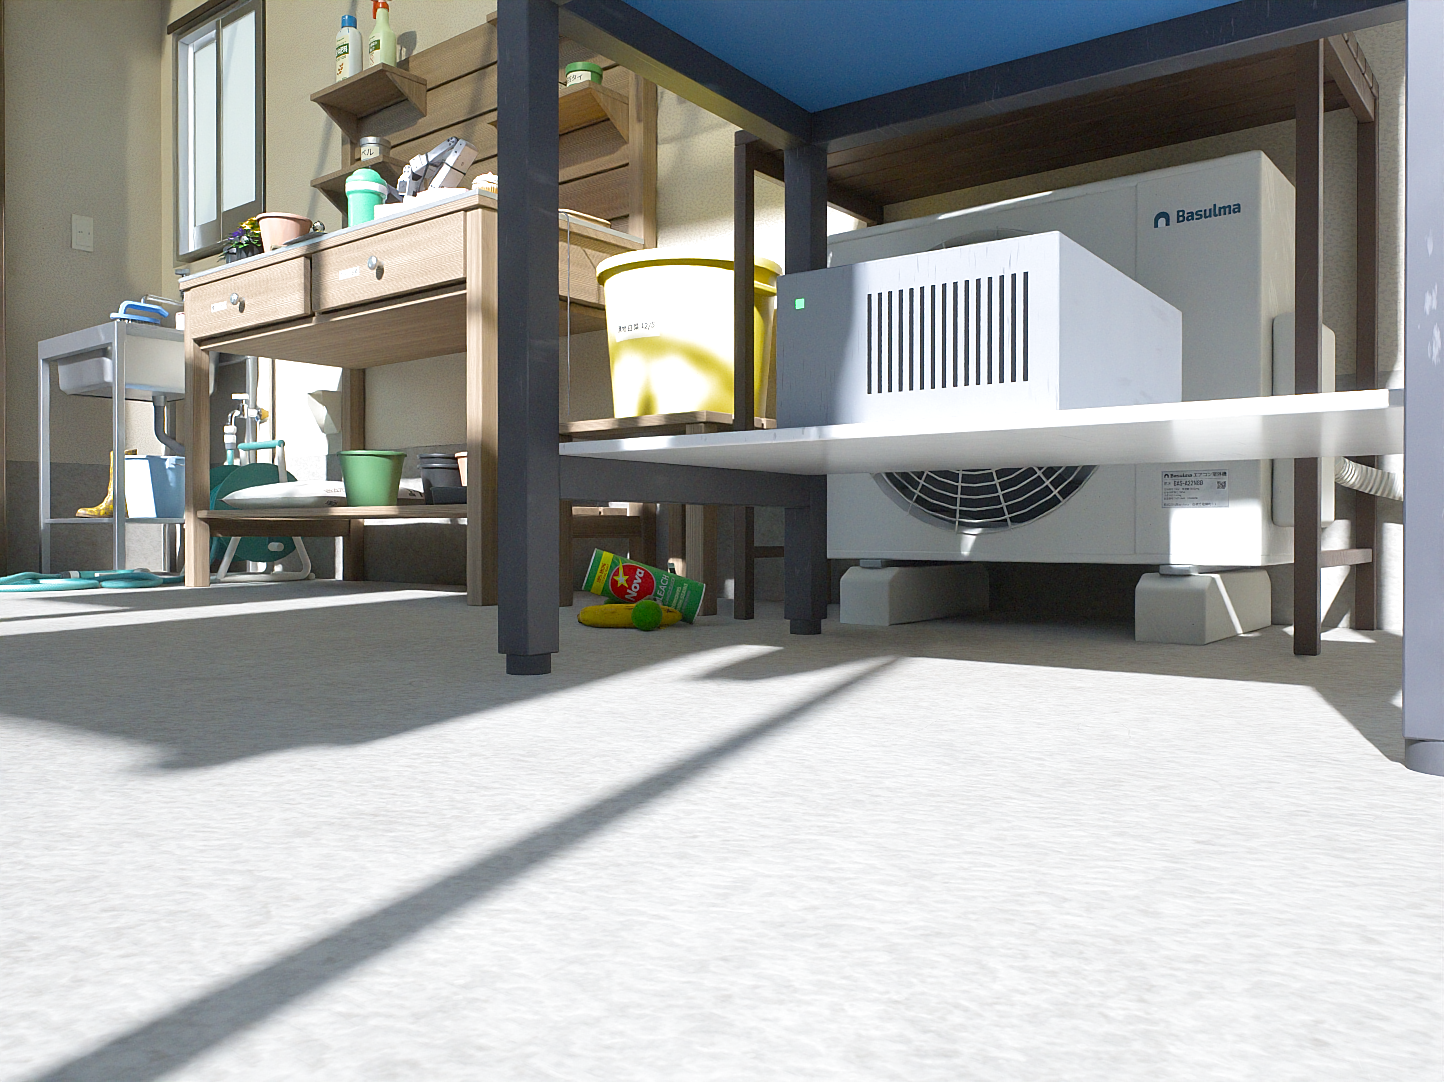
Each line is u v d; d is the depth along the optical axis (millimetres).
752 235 1798
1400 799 588
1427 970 359
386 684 1030
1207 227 1425
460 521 2943
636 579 1655
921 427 886
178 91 3934
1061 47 1314
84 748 725
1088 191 1522
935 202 2067
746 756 700
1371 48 1622
